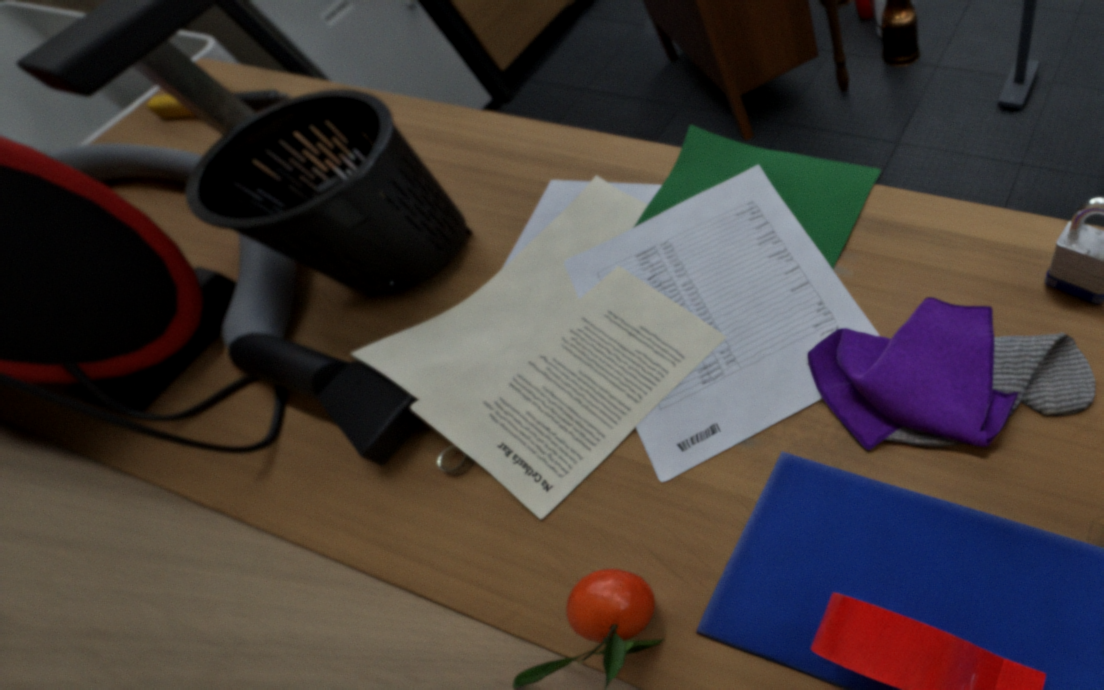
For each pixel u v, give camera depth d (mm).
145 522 278
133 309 385
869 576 325
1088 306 395
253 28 1411
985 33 2020
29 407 430
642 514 355
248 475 389
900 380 349
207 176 377
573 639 326
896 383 348
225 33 1546
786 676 309
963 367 371
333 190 355
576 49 2172
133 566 205
